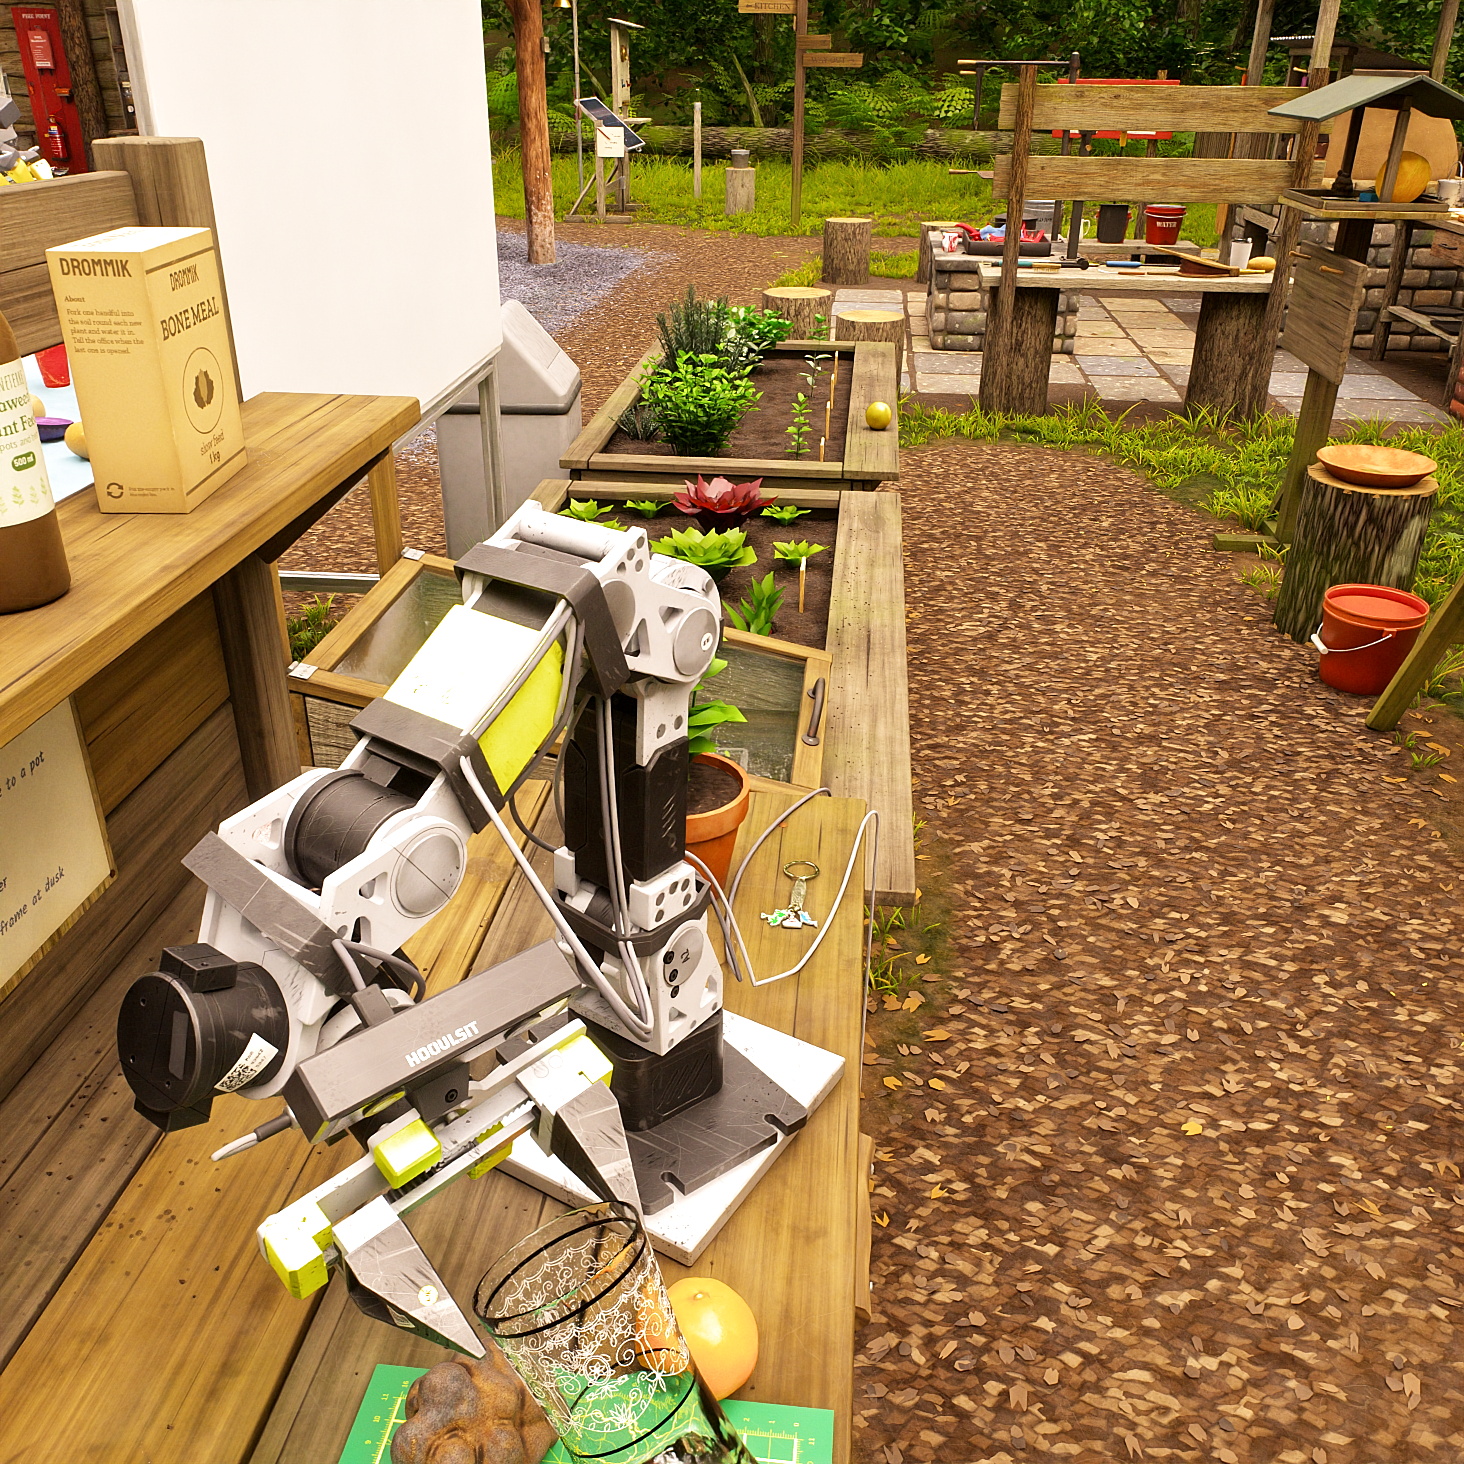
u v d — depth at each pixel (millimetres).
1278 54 17914
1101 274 5850
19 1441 663
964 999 2345
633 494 3004
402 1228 526
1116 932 2530
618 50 13791
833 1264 764
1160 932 2531
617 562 633
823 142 17830
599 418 3597
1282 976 2409
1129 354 7490
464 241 2923
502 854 1153
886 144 17203
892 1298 1777
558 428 3668
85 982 960
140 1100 549
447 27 2729
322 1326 724
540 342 3745
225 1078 544
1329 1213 1914
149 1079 545
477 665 623
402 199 2505
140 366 784
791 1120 834
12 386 643
